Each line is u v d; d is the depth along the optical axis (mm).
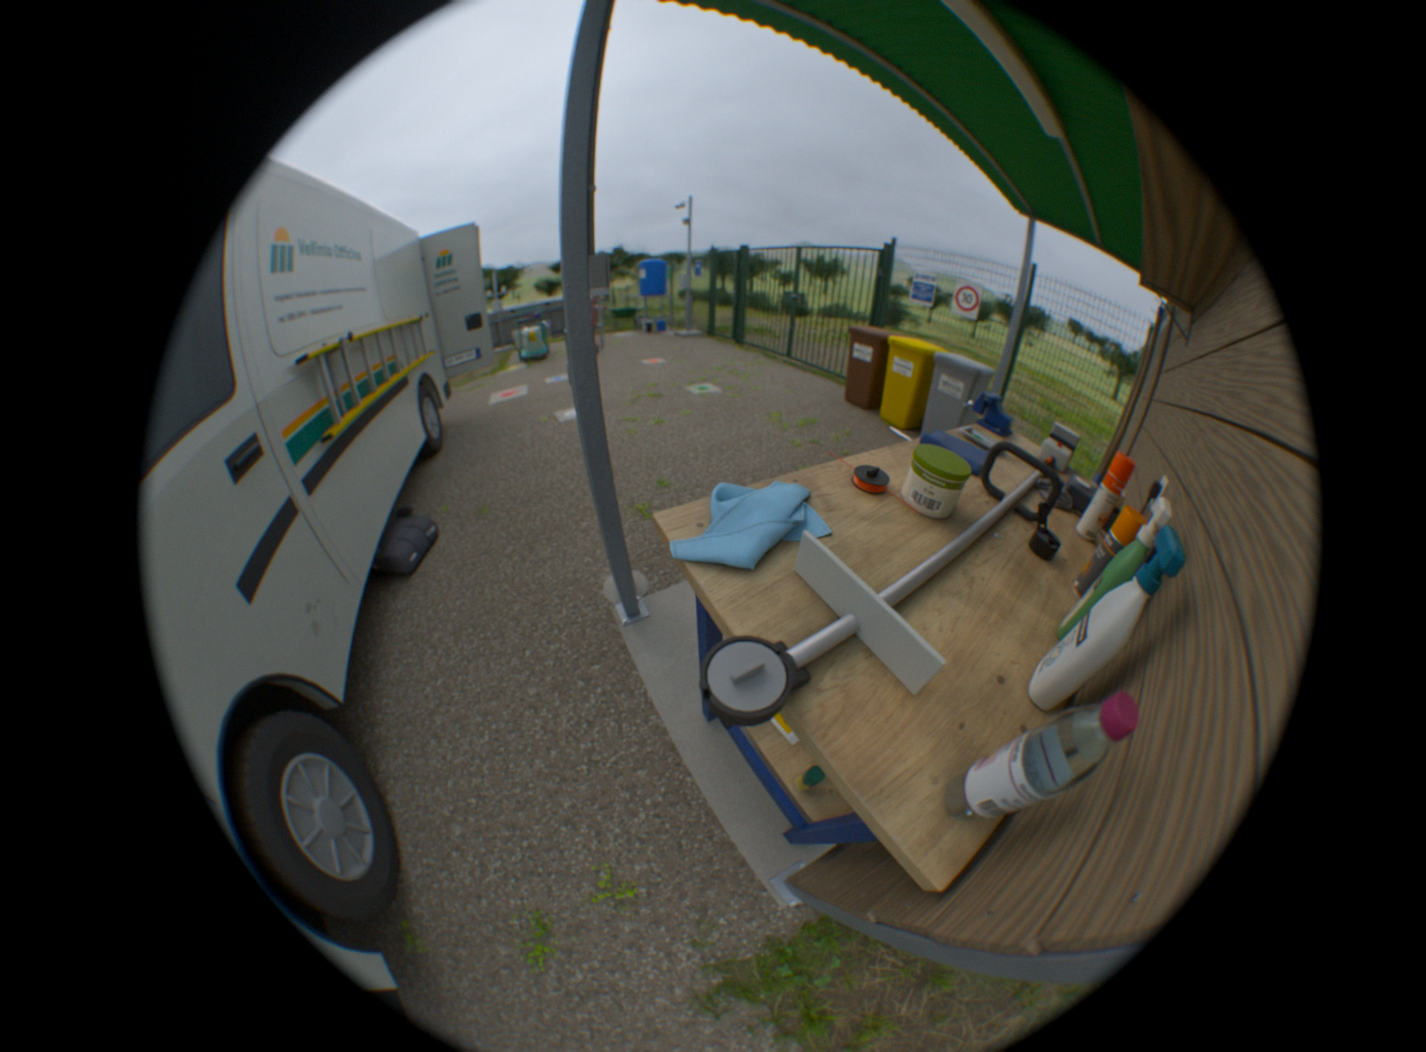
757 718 289
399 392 1669
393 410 1576
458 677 1067
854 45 325
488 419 3174
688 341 6396
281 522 495
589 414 848
